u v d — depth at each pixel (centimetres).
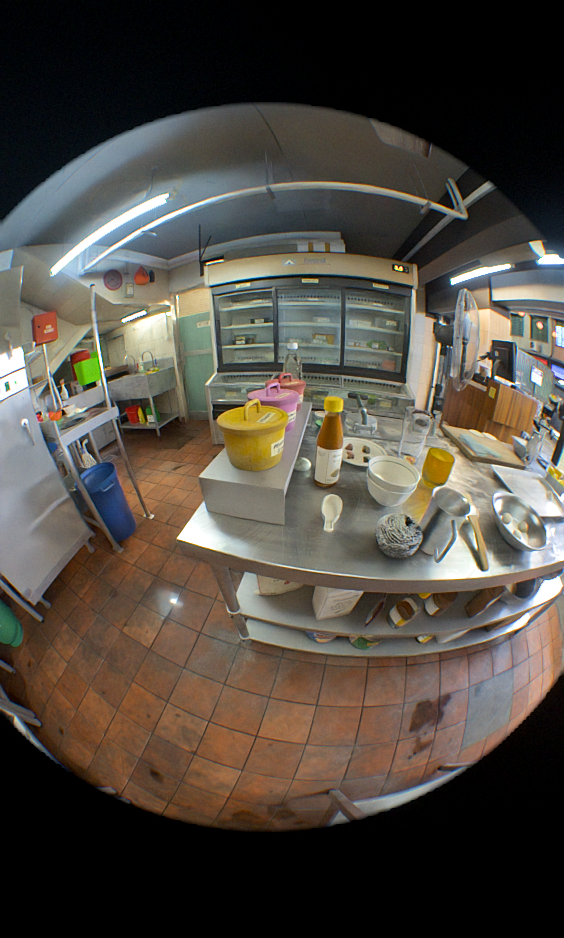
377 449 60.4
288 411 51.3
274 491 36.0
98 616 83.4
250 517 40.9
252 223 137.0
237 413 41.4
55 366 163.1
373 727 39.1
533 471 46.6
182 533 38.4
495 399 94.9
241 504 39.7
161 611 94.3
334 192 73.8
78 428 89.1
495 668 33.8
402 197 37.4
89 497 103.5
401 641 64.1
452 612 46.2
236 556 34.4
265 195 86.8
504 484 41.9
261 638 74.6
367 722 42.3
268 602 61.5
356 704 51.7
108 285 135.2
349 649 66.7
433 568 28.0
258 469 39.7
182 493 182.7
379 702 49.6
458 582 25.2
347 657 72.8
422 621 47.5
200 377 300.7
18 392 57.2
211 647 80.4
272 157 37.8
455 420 155.9
